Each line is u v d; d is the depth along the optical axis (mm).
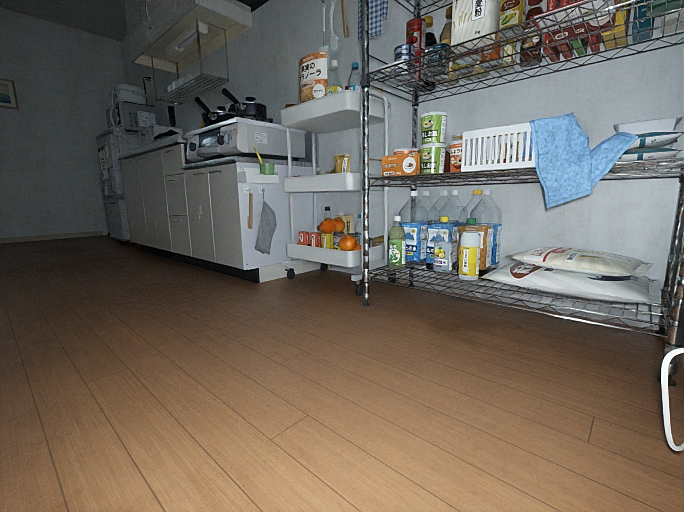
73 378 816
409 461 544
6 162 3492
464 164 1012
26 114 3565
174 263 2262
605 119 1052
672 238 961
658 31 948
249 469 533
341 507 465
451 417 649
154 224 2385
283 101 2064
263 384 775
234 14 2073
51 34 3644
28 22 3504
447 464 536
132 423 648
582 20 829
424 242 1350
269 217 1660
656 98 969
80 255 2664
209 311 1285
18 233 3616
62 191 3852
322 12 1701
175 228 2140
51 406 706
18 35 3460
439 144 1161
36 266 2242
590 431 605
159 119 3651
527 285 983
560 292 934
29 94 3566
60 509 470
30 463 553
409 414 660
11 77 3455
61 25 3697
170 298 1463
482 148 1107
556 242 1188
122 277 1878
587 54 1060
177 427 634
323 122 1529
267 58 2110
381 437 599
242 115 1672
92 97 3965
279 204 1740
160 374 828
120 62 4133
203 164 1739
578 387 742
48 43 3634
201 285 1674
